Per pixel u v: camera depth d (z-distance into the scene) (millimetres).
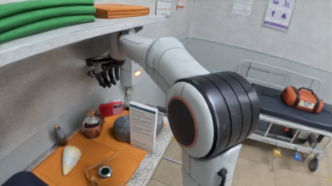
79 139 646
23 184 385
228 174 217
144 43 327
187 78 194
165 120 844
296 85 2061
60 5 275
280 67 2042
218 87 182
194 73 224
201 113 168
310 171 1654
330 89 1914
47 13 250
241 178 1564
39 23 244
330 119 1505
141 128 603
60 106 607
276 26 1853
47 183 450
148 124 584
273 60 2036
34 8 225
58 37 249
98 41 677
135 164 592
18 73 412
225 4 1941
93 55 718
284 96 1737
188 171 237
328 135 1380
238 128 180
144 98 1406
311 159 1822
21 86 431
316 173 1626
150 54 275
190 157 223
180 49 272
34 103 489
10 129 411
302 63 1921
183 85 190
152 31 1228
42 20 251
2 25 178
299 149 1671
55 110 586
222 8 1973
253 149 1936
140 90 1296
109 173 525
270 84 2062
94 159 578
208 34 2166
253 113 193
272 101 1701
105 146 641
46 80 520
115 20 430
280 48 1947
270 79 2149
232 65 2240
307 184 1497
